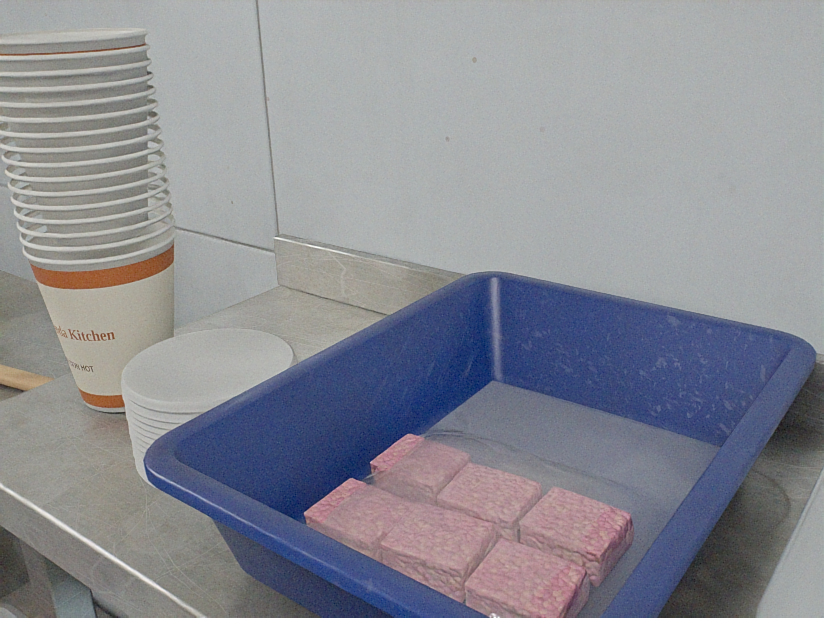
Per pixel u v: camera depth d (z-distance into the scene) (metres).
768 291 0.418
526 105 0.467
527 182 0.484
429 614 0.221
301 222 0.614
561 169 0.467
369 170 0.556
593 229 0.467
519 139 0.477
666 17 0.405
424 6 0.487
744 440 0.298
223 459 0.324
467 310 0.454
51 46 0.365
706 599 0.306
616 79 0.430
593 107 0.443
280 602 0.311
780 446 0.402
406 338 0.412
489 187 0.501
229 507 0.269
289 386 0.351
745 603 0.304
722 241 0.424
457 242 0.530
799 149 0.387
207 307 0.723
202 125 0.647
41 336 0.677
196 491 0.278
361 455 0.383
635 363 0.419
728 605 0.303
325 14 0.535
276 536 0.254
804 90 0.378
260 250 0.655
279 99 0.586
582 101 0.446
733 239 0.420
